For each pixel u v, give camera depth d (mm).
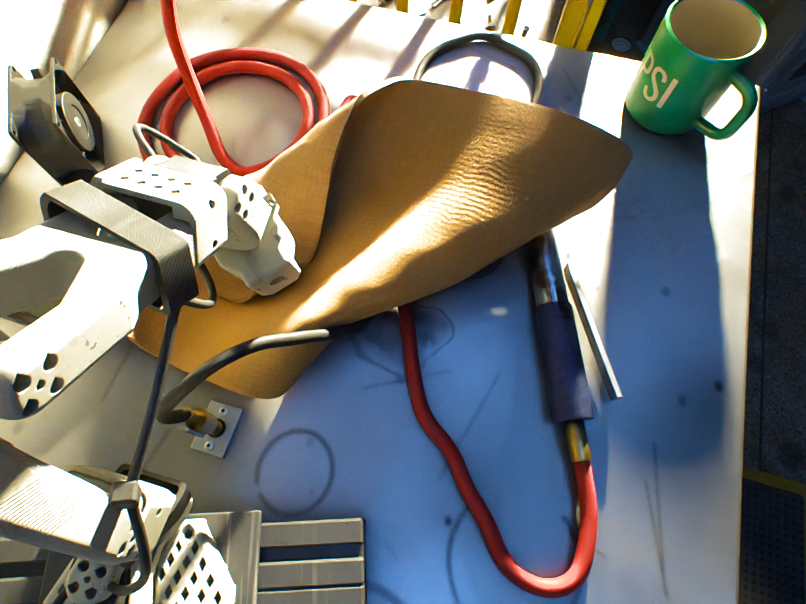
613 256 478
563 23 624
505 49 575
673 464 409
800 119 1664
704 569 382
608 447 414
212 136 502
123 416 424
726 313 457
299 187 404
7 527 167
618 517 395
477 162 403
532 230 403
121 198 237
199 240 235
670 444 415
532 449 414
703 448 414
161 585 322
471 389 432
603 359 418
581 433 396
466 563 383
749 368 1359
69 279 204
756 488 1238
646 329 452
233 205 258
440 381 434
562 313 425
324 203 404
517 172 398
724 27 488
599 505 398
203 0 604
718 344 446
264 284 340
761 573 1171
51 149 459
